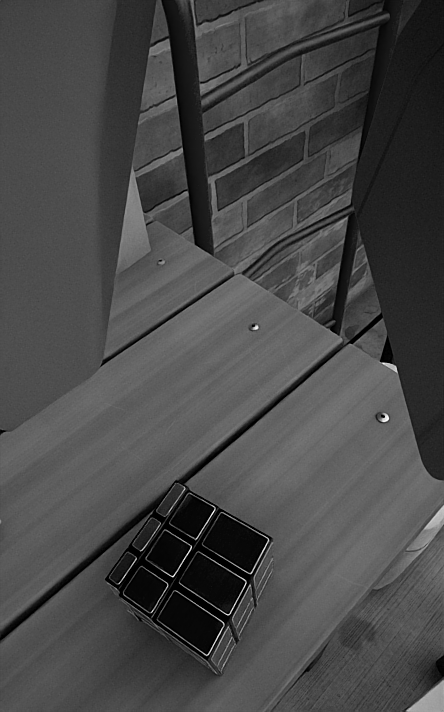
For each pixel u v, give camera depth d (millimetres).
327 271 1355
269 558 234
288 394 346
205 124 790
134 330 399
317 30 843
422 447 65
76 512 302
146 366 373
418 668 947
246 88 806
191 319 401
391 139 79
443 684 759
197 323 397
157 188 794
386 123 82
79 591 272
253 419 340
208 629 203
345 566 268
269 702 233
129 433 336
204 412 341
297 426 327
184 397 351
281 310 398
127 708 236
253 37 761
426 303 66
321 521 285
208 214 599
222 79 764
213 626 204
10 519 303
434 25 71
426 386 64
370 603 1027
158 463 319
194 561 220
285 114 902
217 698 235
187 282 431
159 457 322
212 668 218
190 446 325
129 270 449
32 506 307
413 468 301
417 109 71
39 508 306
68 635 258
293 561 272
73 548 288
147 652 250
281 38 799
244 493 300
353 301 1594
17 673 249
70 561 283
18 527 299
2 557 288
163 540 228
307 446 317
